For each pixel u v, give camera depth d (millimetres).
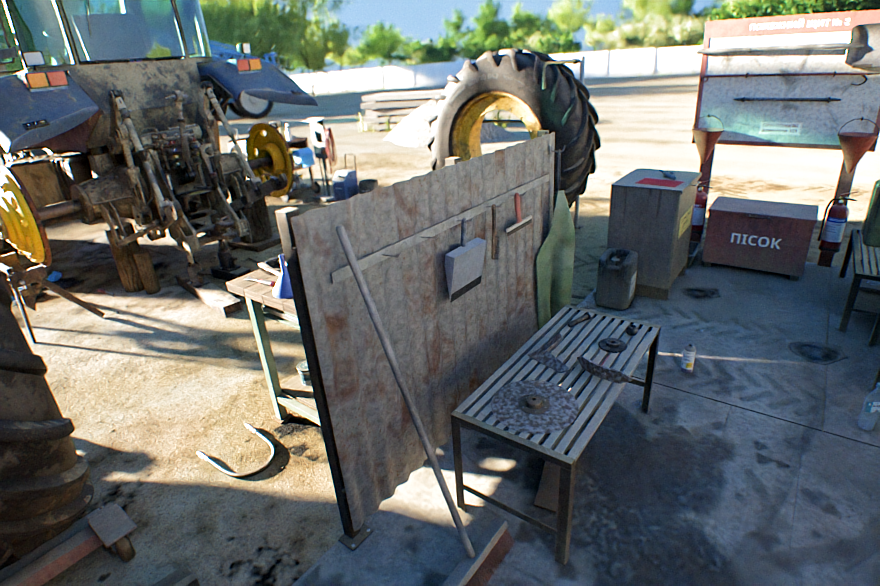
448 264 2044
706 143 4144
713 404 2638
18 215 3679
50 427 1481
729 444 2359
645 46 45266
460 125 5347
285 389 2736
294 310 2151
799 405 2570
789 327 3291
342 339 1700
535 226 2766
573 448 1707
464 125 5328
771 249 3938
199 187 4657
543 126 4705
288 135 7505
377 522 2102
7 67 30563
